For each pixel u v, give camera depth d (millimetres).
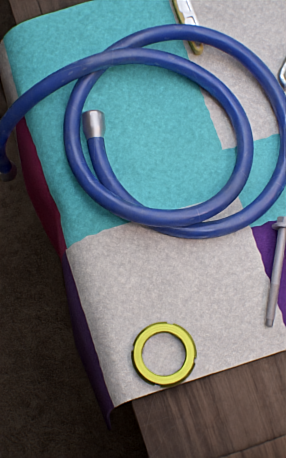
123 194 965
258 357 950
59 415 1713
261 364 951
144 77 1021
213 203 956
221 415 939
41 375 1731
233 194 964
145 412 941
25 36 1034
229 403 942
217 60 1026
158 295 963
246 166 975
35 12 1047
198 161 999
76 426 1708
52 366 1735
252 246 977
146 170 993
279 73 1015
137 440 1702
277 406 941
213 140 1003
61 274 1776
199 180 993
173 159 999
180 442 933
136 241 972
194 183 993
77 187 990
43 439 1703
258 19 1039
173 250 971
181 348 953
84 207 985
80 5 1041
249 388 946
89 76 998
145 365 948
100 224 978
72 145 977
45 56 1025
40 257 1784
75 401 1719
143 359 950
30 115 1020
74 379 1729
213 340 955
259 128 1006
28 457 1695
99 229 977
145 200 981
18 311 1760
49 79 990
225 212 986
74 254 985
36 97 997
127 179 991
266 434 935
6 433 1706
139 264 968
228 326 958
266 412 940
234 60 1027
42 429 1707
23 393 1723
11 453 1697
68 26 1033
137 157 993
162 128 1006
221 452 931
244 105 1013
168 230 960
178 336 946
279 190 977
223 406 942
